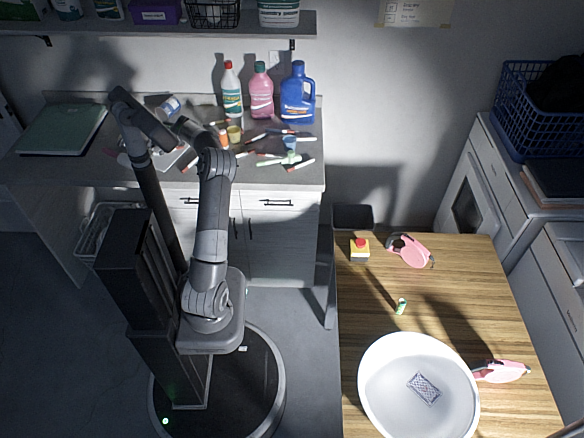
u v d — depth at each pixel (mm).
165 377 1389
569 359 1318
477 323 1329
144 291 995
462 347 1273
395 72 1843
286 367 2009
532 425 1120
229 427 1582
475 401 1038
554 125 1549
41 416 1852
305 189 1614
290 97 1764
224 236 1152
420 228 2630
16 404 1887
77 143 1699
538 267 1496
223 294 1163
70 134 1743
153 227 1052
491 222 1708
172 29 1518
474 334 1303
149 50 1799
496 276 1455
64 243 2140
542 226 1520
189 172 1645
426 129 2072
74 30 1509
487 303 1380
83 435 1799
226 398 1656
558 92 1515
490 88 1888
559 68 1582
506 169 1647
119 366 2010
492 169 1771
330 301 1912
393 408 1145
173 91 1950
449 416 1116
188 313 1194
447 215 2214
